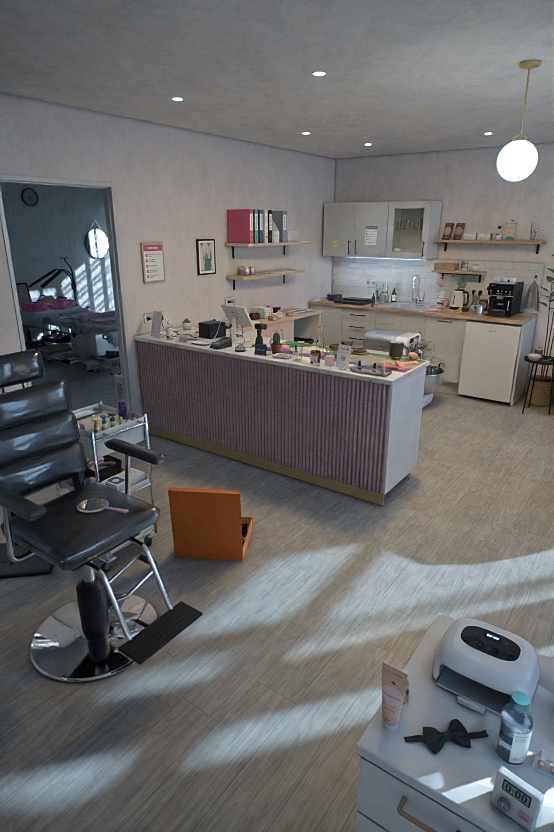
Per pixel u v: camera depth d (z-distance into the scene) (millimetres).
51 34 2364
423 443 4708
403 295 6648
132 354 4667
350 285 7030
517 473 4140
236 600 2729
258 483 3970
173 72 2945
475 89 3296
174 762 1904
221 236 5290
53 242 8388
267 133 4879
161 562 3035
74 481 2559
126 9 2089
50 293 8511
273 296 6183
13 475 2263
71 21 2213
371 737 1134
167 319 4434
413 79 3074
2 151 3477
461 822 1011
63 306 7584
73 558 2013
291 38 2407
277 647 2425
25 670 2296
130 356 4653
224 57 2681
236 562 3037
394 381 3341
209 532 3003
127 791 1806
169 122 4370
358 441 3605
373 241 6346
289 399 3850
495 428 5062
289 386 3819
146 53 2621
